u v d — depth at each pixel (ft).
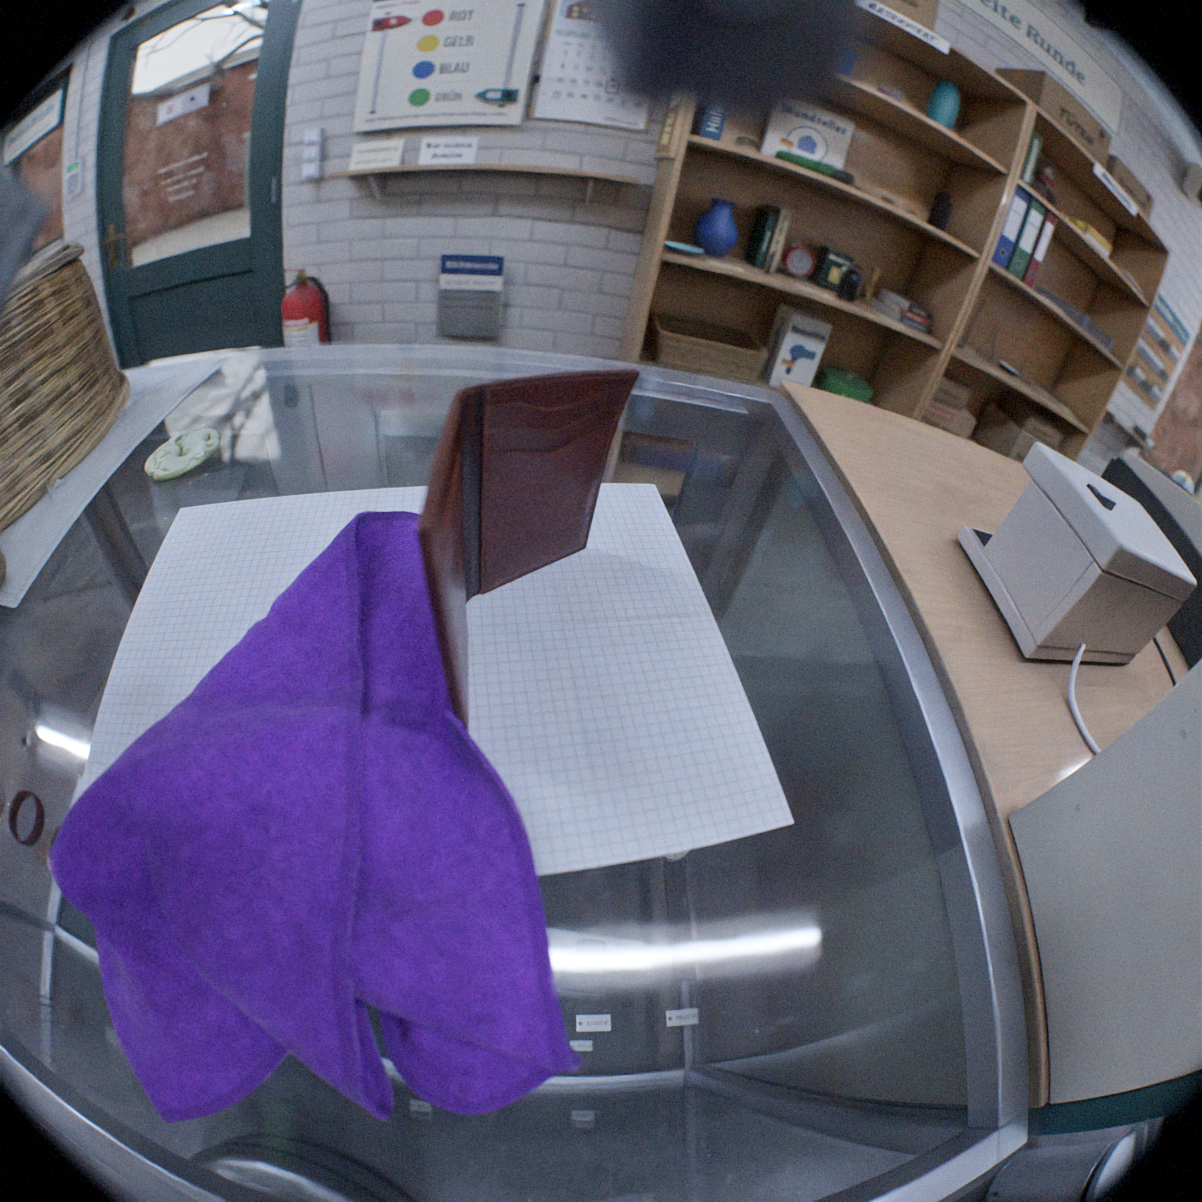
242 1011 0.318
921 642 0.901
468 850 0.501
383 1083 0.318
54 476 0.734
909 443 1.511
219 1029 0.286
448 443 0.435
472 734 0.617
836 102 3.032
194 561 0.706
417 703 0.620
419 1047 0.346
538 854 0.532
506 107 3.267
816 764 1.308
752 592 1.876
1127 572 0.668
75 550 4.046
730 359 4.762
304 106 2.841
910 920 0.804
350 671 0.616
